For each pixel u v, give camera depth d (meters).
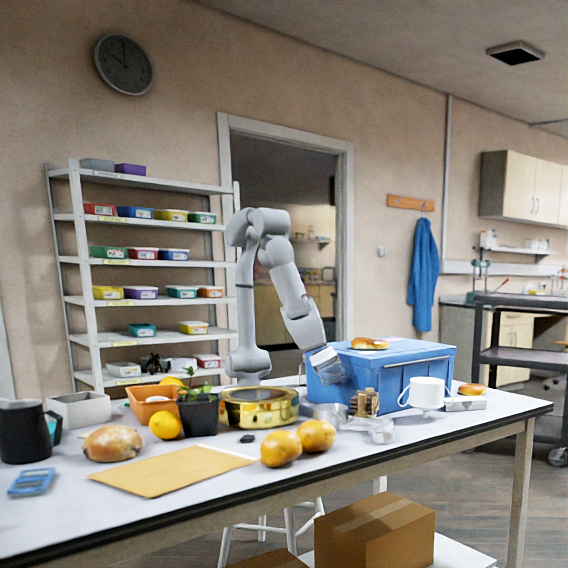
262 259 1.389
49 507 0.937
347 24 3.744
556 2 3.279
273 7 3.540
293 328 1.394
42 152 3.109
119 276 3.514
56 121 3.127
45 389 3.346
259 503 1.131
